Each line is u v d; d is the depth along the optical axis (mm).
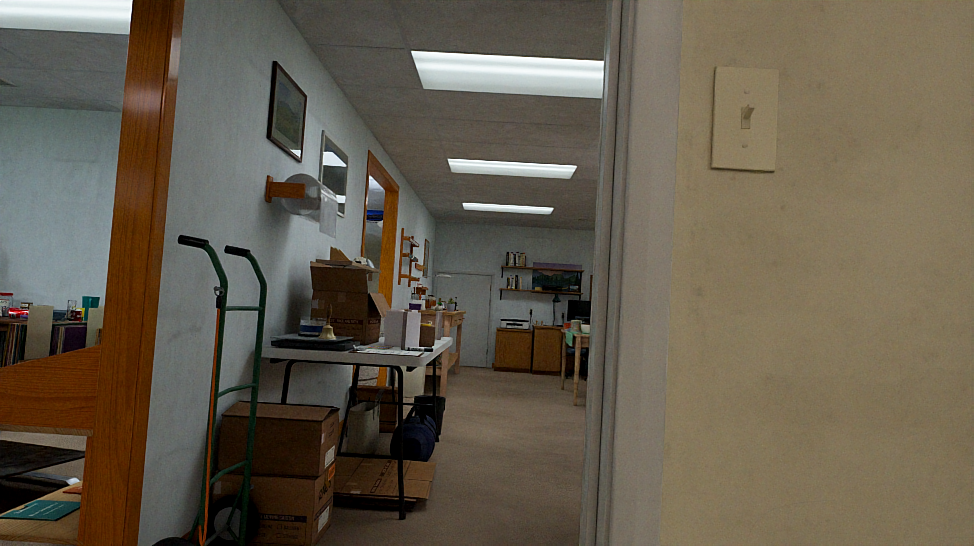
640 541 657
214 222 2388
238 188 2585
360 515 2858
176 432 2192
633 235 676
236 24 2478
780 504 670
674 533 670
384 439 4456
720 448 674
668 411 677
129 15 3138
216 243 2415
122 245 1948
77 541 1965
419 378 6493
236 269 2612
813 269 683
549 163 5761
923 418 673
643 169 679
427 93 4040
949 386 675
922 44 695
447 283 10240
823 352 678
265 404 2590
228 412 2477
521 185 6864
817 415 675
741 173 690
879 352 678
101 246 4836
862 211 686
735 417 676
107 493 1908
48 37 3482
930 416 673
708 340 681
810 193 688
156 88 1973
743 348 680
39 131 4891
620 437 666
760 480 672
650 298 670
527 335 9657
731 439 675
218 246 2434
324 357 2791
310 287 3652
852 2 698
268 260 2966
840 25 697
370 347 3129
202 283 2320
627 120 695
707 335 681
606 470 676
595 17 2866
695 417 677
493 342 10177
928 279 681
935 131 689
